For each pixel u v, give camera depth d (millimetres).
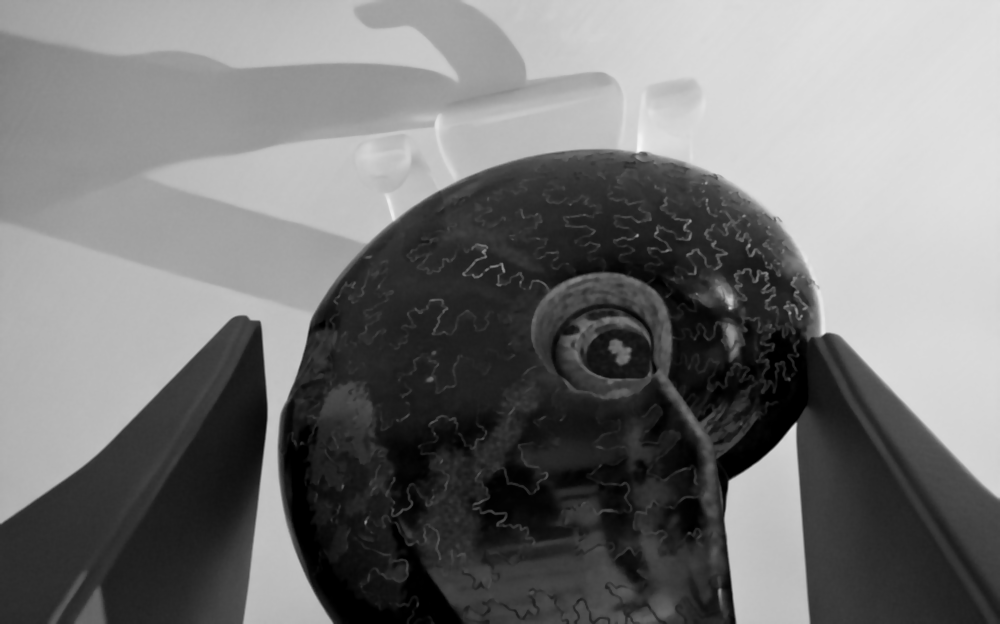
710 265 117
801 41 143
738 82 146
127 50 143
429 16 141
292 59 144
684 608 93
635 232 120
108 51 143
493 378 110
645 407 103
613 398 105
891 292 165
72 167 153
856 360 104
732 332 112
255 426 111
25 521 80
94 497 82
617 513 98
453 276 121
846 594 98
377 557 104
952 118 150
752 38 143
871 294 166
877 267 163
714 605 93
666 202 123
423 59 144
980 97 148
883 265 163
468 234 125
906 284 165
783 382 110
